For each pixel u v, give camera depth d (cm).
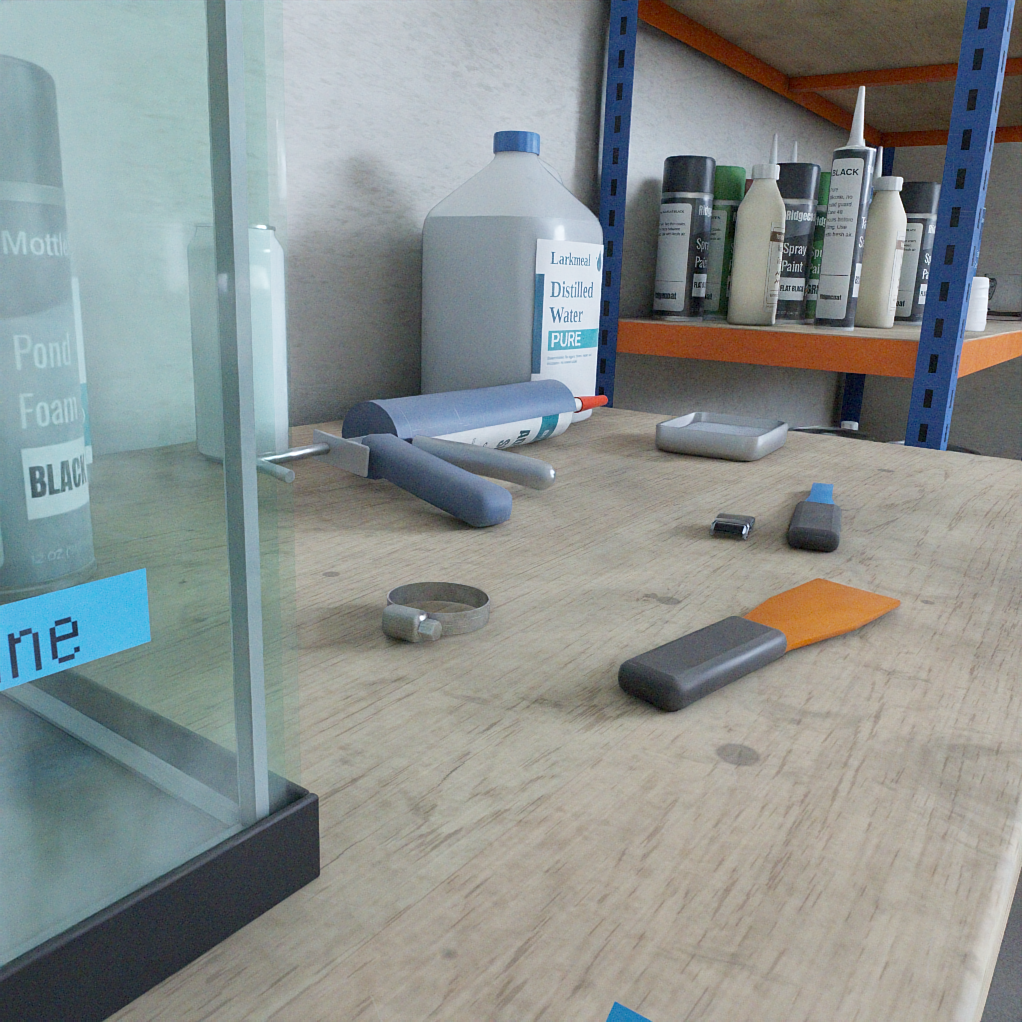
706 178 117.9
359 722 28.4
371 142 85.7
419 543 47.4
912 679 33.0
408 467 53.9
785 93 160.2
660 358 143.5
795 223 121.3
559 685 31.5
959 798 25.3
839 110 185.2
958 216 93.2
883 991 18.2
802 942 19.5
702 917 20.2
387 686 30.9
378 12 83.6
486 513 49.4
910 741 28.4
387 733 27.7
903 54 141.2
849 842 23.1
